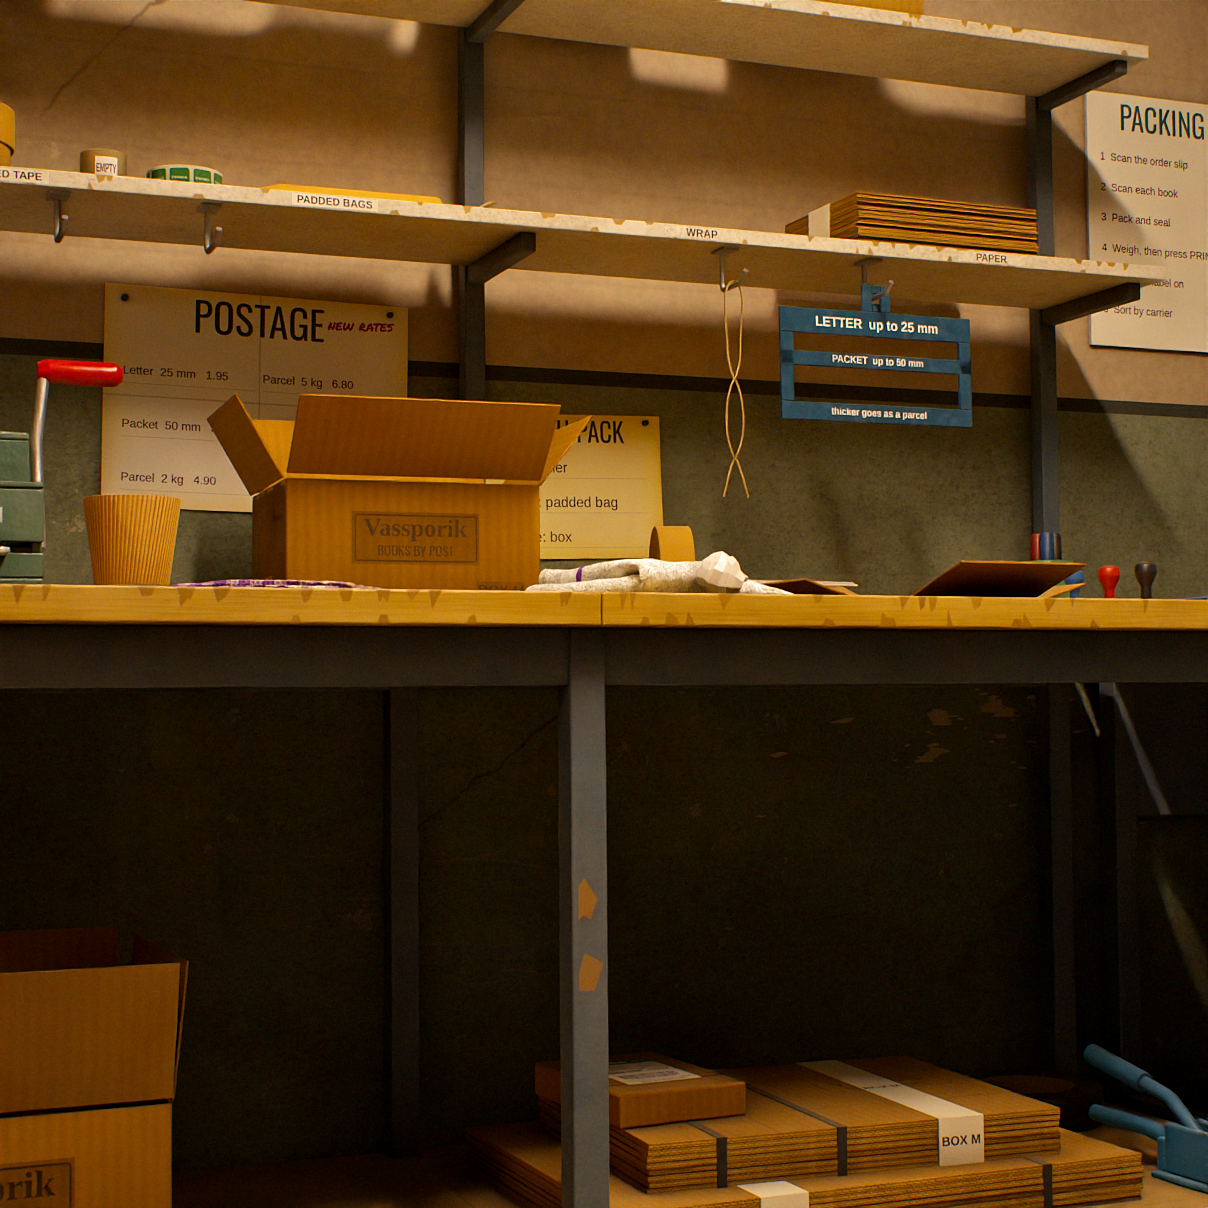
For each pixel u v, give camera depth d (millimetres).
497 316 2919
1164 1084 3283
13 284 2669
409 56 2888
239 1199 2490
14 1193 2054
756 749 3039
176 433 2736
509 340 2924
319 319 2818
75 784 2667
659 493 2997
